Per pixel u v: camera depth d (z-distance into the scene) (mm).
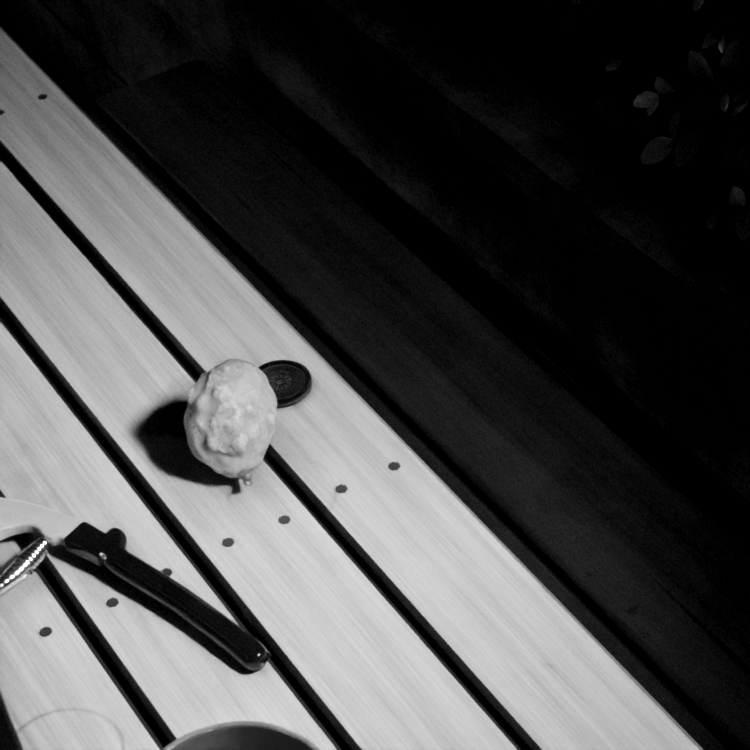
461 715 1161
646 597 1676
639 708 1156
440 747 1145
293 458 1336
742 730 1508
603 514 1689
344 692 1181
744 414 1643
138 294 1481
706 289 1580
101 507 1314
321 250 1994
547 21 1916
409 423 1810
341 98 2093
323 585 1246
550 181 1716
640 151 1726
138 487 1344
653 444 1805
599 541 1666
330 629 1219
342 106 2099
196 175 2108
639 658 1591
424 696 1174
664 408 1759
